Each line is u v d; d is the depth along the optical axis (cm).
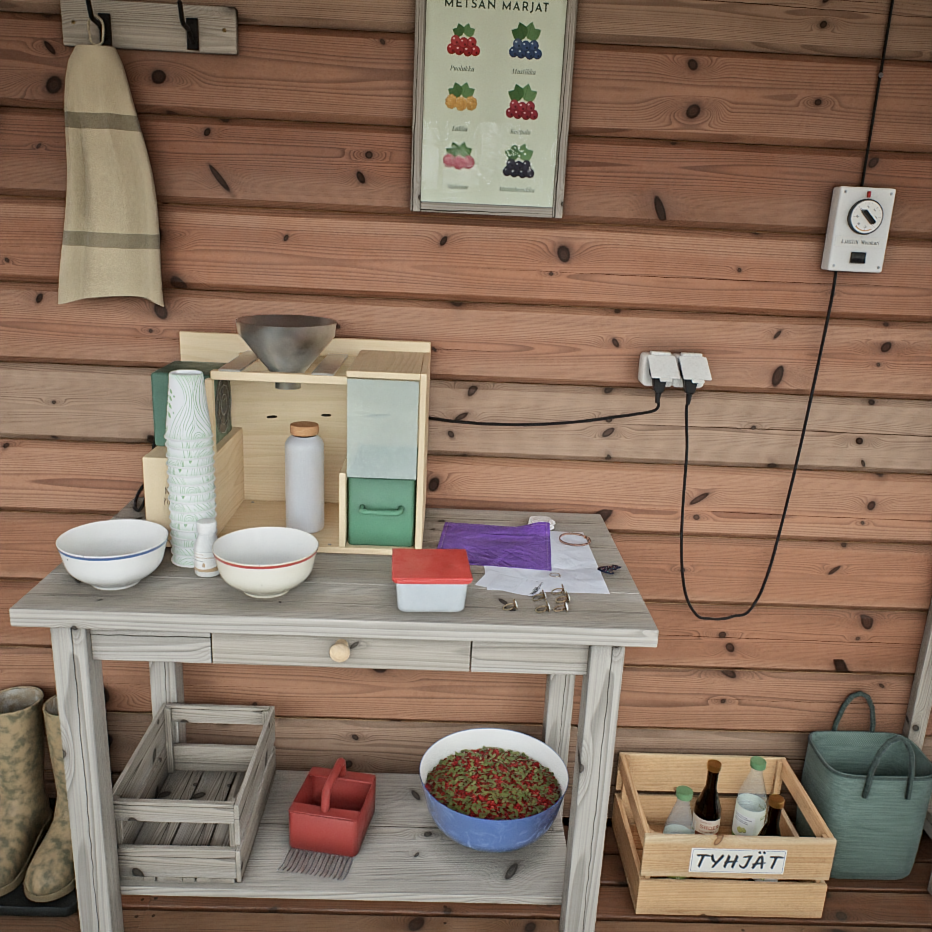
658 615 196.7
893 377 181.9
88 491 185.9
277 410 175.8
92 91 155.7
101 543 147.0
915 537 192.4
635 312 178.0
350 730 203.8
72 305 174.6
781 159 169.1
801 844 178.5
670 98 165.6
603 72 164.1
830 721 205.4
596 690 141.4
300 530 147.2
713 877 193.1
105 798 148.2
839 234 169.5
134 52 161.7
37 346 176.9
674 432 184.5
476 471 186.2
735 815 200.5
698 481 187.7
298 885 159.8
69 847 183.7
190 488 145.3
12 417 181.0
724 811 209.3
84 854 148.7
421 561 139.8
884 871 194.4
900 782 187.3
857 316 179.0
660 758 204.7
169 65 162.4
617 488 187.8
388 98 164.7
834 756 205.0
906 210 172.3
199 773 188.5
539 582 149.6
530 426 183.5
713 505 189.4
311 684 200.1
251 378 151.1
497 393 181.4
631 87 164.9
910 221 172.9
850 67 164.6
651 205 171.1
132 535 148.5
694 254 174.0
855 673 203.9
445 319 176.8
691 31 162.3
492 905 183.5
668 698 202.8
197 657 140.3
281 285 174.3
